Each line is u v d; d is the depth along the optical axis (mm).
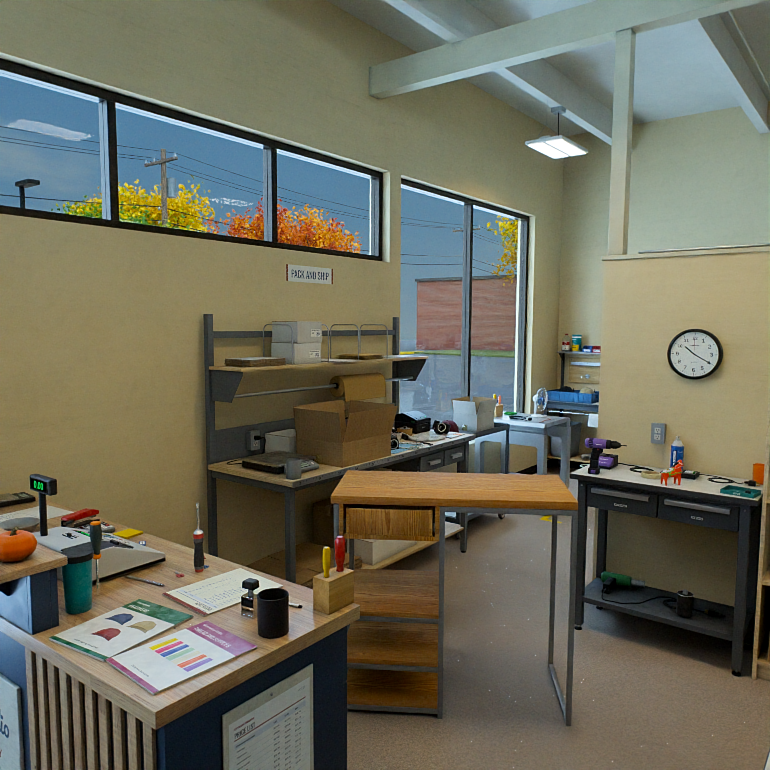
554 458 7602
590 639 3645
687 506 3325
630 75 3814
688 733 2811
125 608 1851
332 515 4425
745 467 3576
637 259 3837
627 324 3898
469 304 6409
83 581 1830
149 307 3584
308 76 4419
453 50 4461
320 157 4657
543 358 7680
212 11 3787
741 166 6678
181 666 1543
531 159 7117
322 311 4669
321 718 1816
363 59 4849
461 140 5980
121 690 1452
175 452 3773
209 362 3824
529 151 7068
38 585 1709
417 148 5451
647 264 3805
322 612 1845
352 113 4790
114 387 3451
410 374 5212
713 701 3051
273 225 4348
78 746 1627
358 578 3258
